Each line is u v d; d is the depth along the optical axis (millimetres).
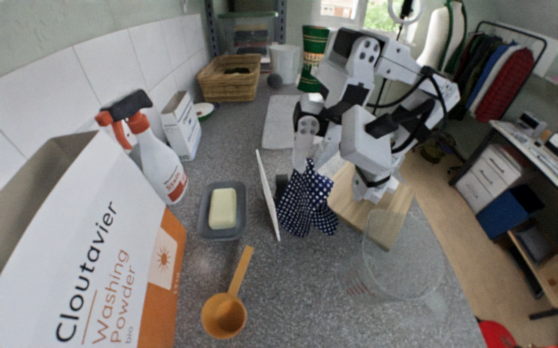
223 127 527
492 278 888
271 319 210
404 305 218
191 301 217
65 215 86
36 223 65
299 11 1218
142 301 143
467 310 196
